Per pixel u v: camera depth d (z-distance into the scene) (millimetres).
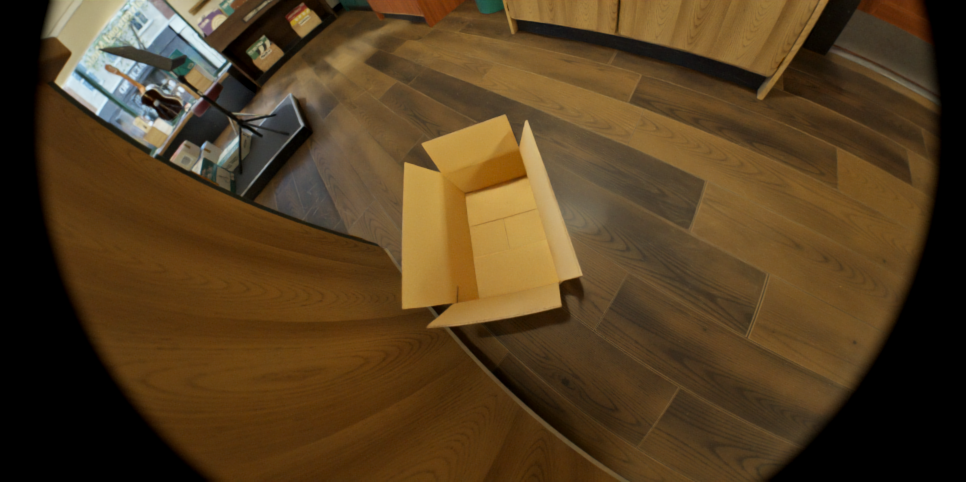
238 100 2176
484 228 635
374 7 1897
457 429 193
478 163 586
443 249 463
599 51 909
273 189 1079
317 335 205
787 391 177
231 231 225
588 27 855
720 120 580
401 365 252
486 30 1282
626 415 290
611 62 854
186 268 135
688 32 605
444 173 597
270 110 1792
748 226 408
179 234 152
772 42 435
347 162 996
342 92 1426
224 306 142
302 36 2635
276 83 2215
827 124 419
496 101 922
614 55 870
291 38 2849
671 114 650
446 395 244
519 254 561
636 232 508
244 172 1164
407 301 344
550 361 404
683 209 495
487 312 316
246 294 175
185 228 164
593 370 367
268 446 69
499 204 659
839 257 258
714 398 244
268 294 200
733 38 514
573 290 481
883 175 260
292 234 334
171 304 98
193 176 229
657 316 389
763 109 539
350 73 1559
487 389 305
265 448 66
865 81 394
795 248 329
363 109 1210
